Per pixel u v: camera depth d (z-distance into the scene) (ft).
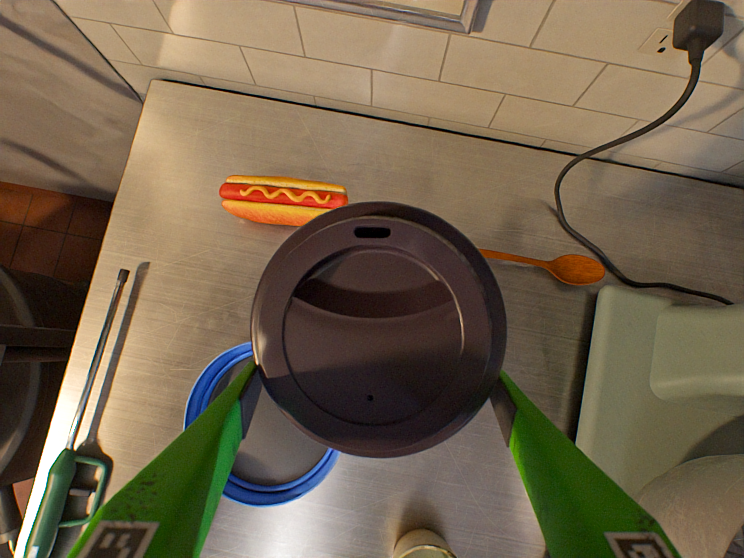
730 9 1.101
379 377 0.503
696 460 1.367
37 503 1.644
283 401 0.511
